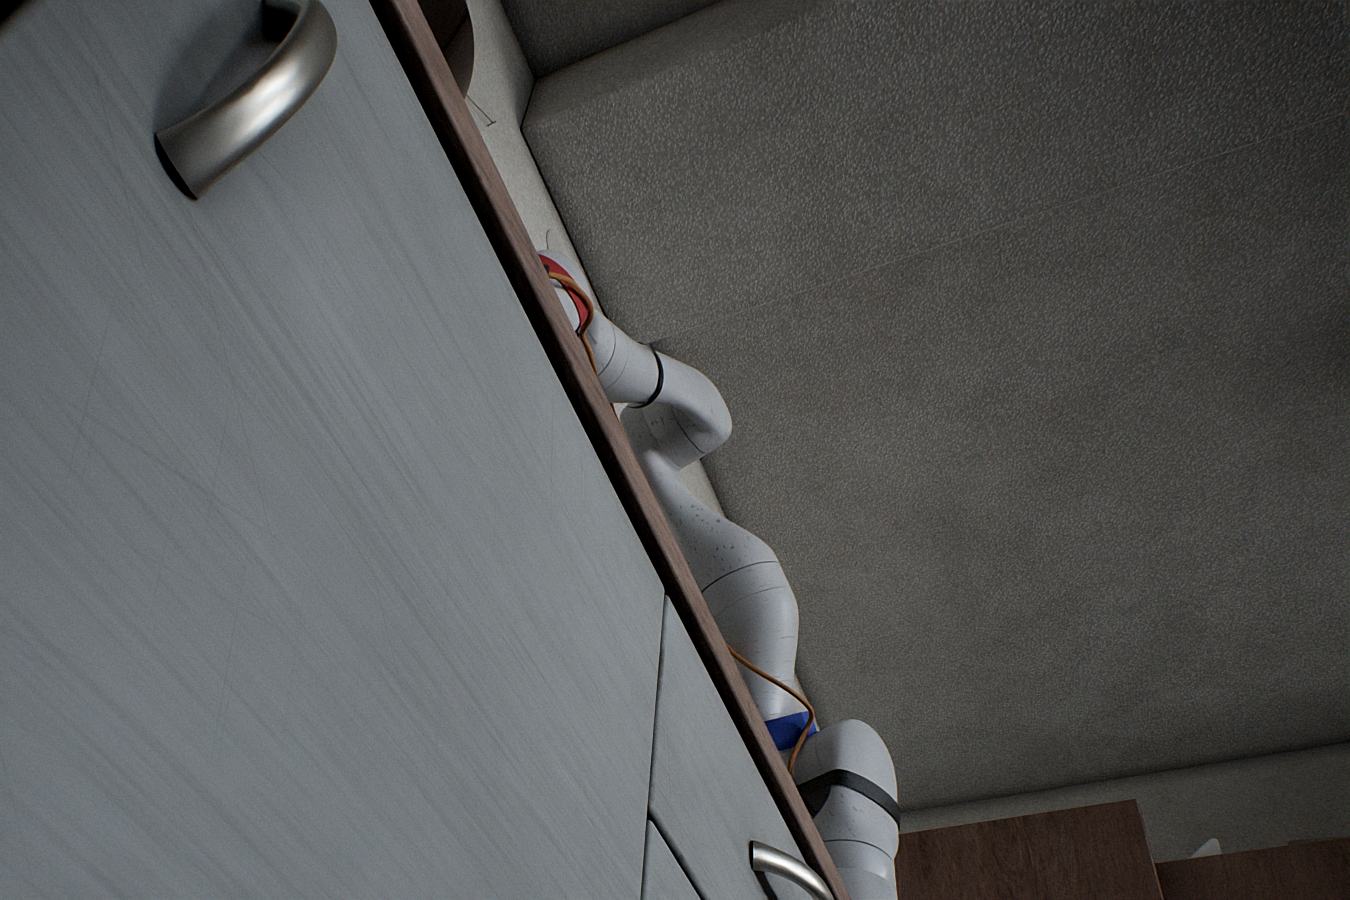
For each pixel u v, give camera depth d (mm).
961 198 2138
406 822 381
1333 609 2936
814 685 3293
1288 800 3193
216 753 306
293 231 396
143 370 313
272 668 335
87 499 285
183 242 341
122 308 311
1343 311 2425
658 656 650
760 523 2928
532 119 2135
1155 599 2970
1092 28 1935
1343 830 3086
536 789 474
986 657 3157
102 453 293
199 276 344
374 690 380
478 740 438
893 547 2939
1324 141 2211
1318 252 2349
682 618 711
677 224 2220
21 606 260
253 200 379
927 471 2778
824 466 2796
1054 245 2389
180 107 354
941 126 2059
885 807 1208
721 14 2100
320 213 415
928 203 2150
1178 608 2982
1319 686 3110
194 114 359
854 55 1996
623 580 624
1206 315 2458
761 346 2600
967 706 3288
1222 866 2782
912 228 2183
